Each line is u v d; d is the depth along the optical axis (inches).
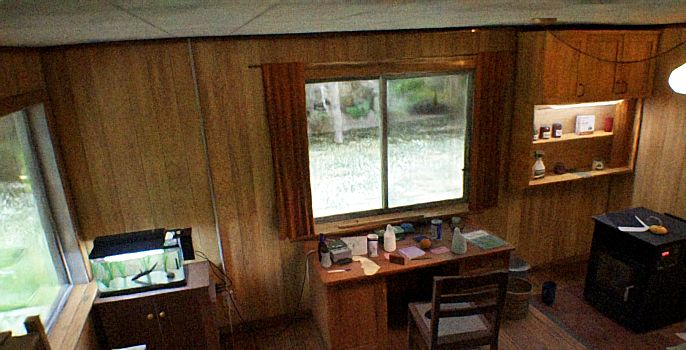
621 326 124.02
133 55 103.49
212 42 107.54
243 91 112.90
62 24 42.45
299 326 133.92
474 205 138.64
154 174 112.76
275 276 130.92
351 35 115.70
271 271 130.07
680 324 123.10
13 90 81.08
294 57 113.98
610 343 117.27
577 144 147.57
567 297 141.00
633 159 144.98
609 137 150.79
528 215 151.07
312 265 122.70
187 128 111.74
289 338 128.51
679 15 76.11
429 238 127.61
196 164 114.97
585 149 149.19
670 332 119.93
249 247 125.90
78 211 110.11
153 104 107.88
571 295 141.94
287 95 112.64
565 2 45.01
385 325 116.51
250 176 119.90
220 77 110.38
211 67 109.13
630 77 131.64
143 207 114.42
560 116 142.25
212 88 110.62
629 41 127.73
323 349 123.20
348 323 113.38
